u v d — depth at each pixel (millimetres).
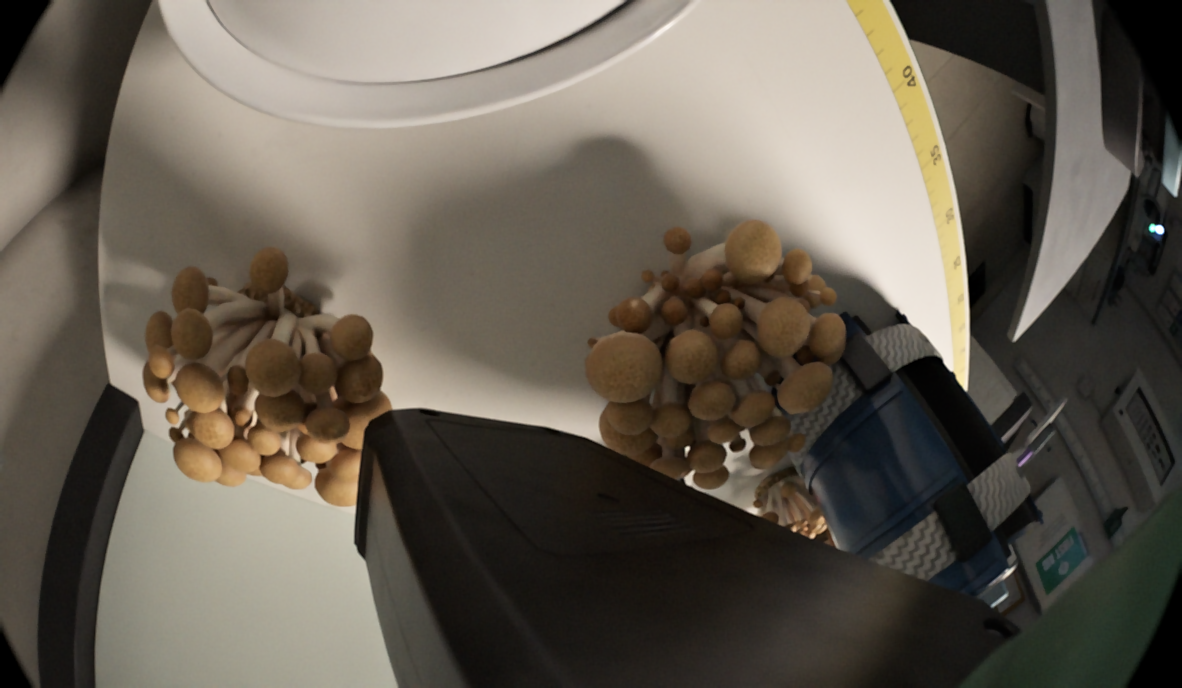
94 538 82
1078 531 689
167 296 115
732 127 124
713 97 115
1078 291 985
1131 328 639
